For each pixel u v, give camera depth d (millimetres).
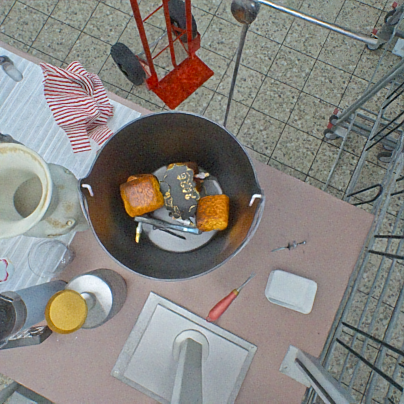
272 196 755
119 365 683
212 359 669
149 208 636
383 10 1872
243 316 711
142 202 627
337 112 1646
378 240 1655
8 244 739
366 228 742
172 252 729
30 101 797
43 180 468
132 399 685
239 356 670
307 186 759
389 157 1631
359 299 1608
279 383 688
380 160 1709
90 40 1857
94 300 604
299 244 726
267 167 767
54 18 1881
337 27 298
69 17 1882
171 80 1801
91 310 607
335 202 752
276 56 1831
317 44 1842
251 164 538
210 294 720
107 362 698
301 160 1728
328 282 722
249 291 720
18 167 497
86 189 530
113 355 700
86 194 530
